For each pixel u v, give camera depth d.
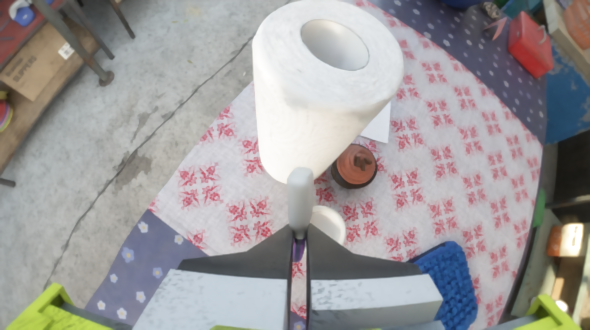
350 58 0.170
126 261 0.292
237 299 0.059
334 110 0.134
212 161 0.343
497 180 0.397
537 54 0.459
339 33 0.158
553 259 1.022
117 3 0.977
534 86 0.505
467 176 0.389
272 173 0.324
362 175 0.309
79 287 0.863
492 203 0.382
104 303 0.269
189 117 1.152
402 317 0.057
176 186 0.326
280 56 0.138
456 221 0.364
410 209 0.360
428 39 0.469
